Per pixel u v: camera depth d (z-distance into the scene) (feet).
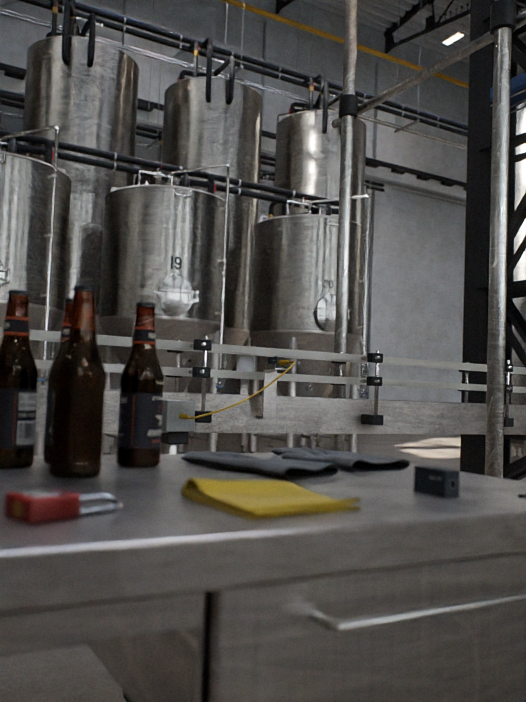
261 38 58.283
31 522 1.686
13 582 1.407
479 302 19.736
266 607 1.798
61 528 1.663
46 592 1.439
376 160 61.639
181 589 1.590
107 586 1.504
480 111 20.155
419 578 2.062
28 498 1.701
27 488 2.274
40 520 1.703
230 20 56.837
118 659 2.306
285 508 1.971
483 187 19.871
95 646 2.544
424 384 7.161
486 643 2.194
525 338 19.310
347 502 2.103
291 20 57.250
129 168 28.528
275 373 6.082
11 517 1.740
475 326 19.814
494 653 2.211
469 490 2.663
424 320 66.581
